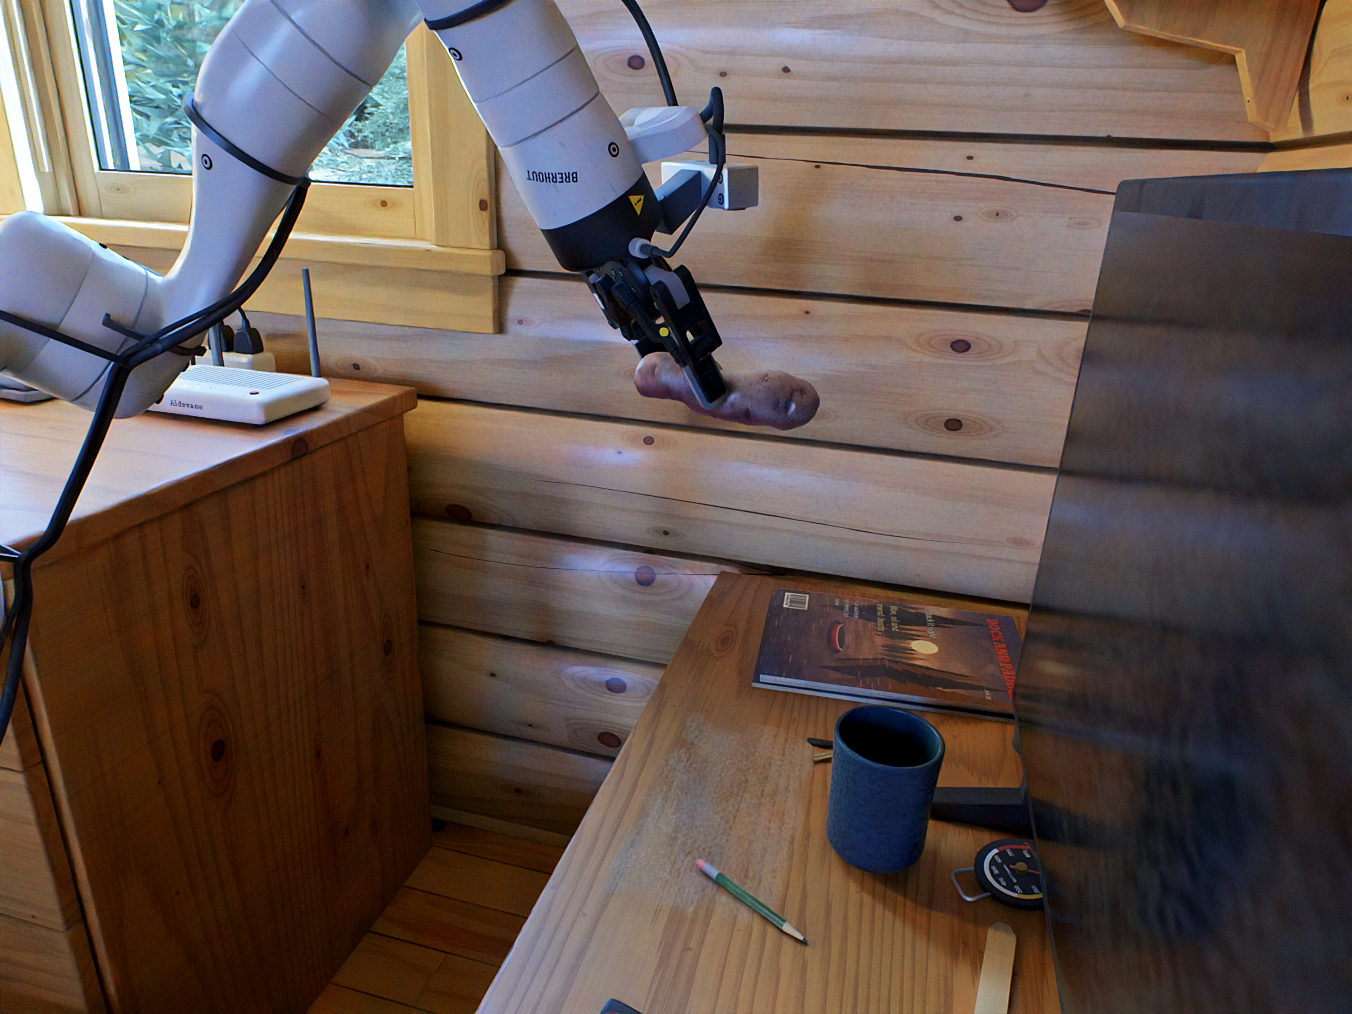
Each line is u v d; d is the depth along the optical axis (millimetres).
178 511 807
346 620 1088
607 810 695
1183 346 413
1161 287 464
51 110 1245
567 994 538
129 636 772
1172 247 454
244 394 941
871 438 1070
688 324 535
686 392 608
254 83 447
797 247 1007
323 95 461
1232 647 310
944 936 593
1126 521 470
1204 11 760
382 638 1174
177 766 848
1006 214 937
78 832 748
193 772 869
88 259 485
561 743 1354
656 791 719
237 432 925
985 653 930
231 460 848
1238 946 275
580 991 540
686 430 1138
